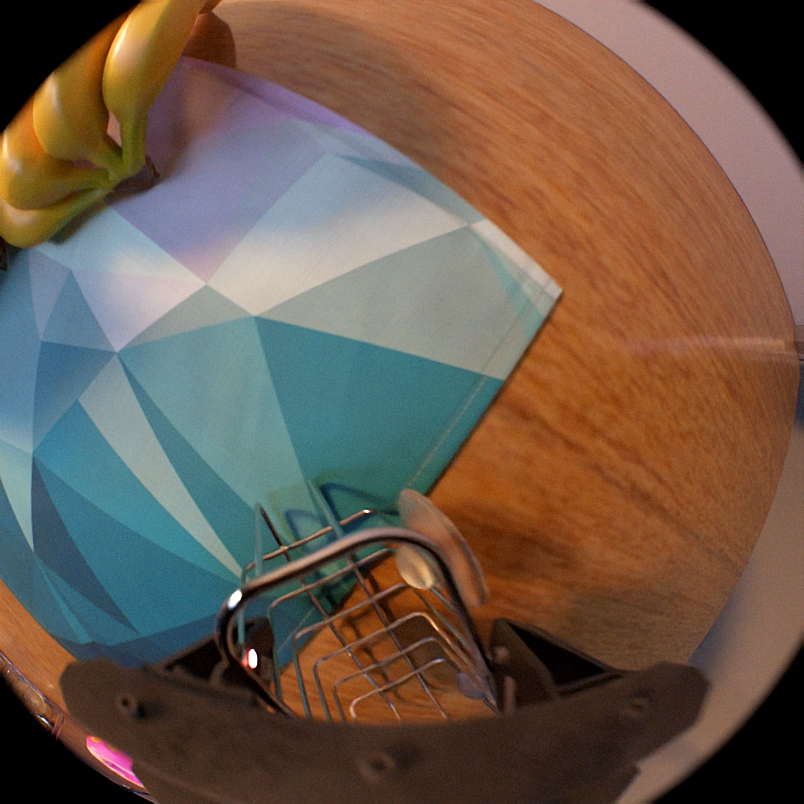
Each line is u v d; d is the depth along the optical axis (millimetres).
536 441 153
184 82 99
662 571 190
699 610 223
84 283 106
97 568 119
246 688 72
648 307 159
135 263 111
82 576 117
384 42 116
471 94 129
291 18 103
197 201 113
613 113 144
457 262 135
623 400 161
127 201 106
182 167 109
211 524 129
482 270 137
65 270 103
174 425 122
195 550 128
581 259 148
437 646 158
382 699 158
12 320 96
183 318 118
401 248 130
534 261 144
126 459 119
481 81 128
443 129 129
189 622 131
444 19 118
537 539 160
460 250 135
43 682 107
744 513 218
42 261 98
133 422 118
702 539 199
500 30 124
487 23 122
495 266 138
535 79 133
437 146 130
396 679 157
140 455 120
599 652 189
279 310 125
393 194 127
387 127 125
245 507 131
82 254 104
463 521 151
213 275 118
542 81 134
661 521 181
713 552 209
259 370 126
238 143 112
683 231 162
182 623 130
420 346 136
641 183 152
